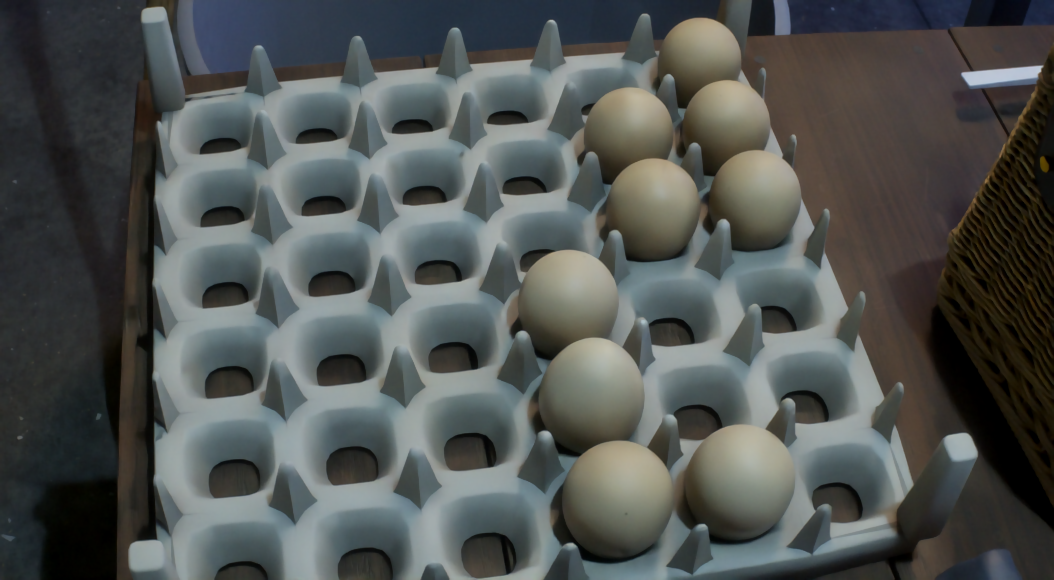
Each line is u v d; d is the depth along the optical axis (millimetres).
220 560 517
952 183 686
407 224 620
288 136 670
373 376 570
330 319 583
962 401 592
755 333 566
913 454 572
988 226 566
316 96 678
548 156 662
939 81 741
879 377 599
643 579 504
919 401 591
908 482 536
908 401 591
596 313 554
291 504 508
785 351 579
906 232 660
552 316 552
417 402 554
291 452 535
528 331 567
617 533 490
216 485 548
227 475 552
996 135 713
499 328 582
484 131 659
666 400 571
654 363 572
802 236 625
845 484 561
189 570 499
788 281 614
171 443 535
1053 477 544
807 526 503
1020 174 542
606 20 1333
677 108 670
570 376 519
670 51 667
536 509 523
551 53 689
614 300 562
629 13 1309
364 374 590
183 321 579
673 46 666
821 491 558
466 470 534
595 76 700
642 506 488
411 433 544
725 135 629
